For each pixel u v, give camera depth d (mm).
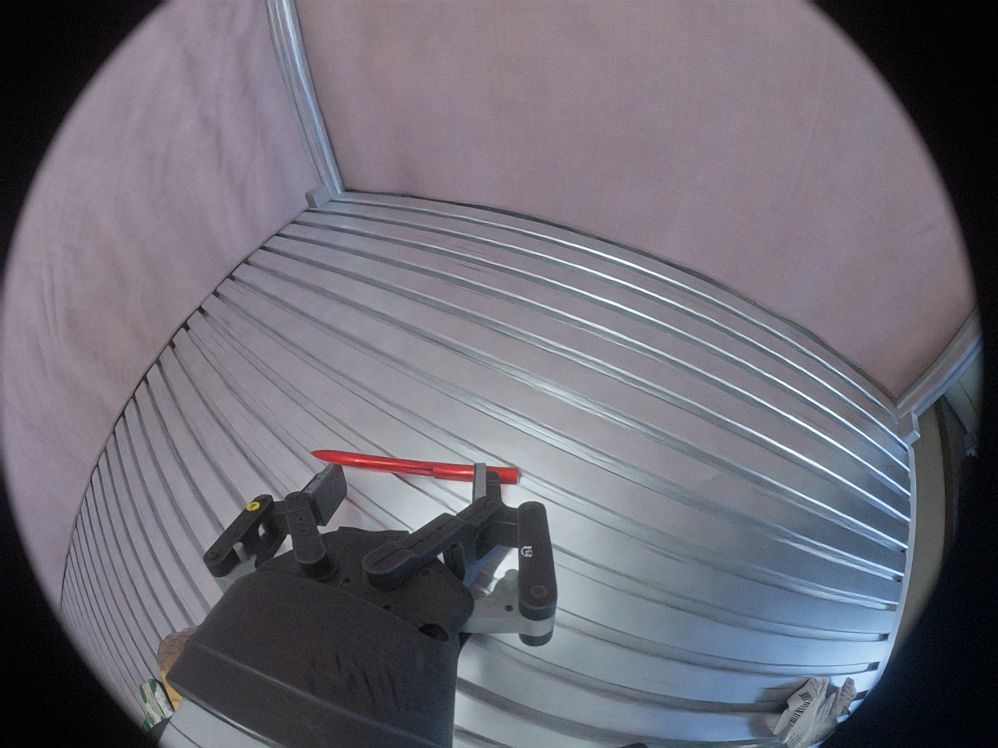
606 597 149
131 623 100
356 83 276
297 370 251
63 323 127
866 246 131
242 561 94
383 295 291
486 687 124
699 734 77
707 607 141
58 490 118
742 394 213
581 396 223
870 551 105
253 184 328
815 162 124
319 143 365
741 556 146
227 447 213
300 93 280
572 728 108
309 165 393
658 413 209
